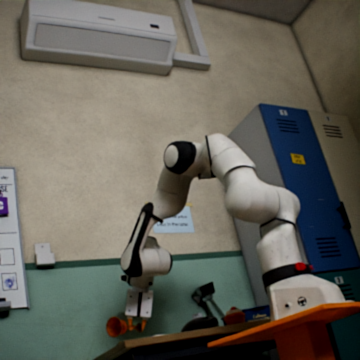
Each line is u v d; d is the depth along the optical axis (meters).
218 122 2.728
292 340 1.193
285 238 1.271
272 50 3.271
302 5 3.334
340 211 2.223
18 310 1.813
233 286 2.318
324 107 3.260
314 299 1.164
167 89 2.654
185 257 2.260
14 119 2.141
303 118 2.382
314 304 1.162
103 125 2.356
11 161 2.052
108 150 2.310
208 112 2.724
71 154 2.206
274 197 1.309
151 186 2.339
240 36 3.170
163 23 2.568
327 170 2.301
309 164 2.257
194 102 2.707
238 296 2.307
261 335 1.230
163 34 2.530
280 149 2.205
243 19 3.274
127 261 1.630
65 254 1.998
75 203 2.115
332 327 1.916
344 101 3.101
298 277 1.216
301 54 3.419
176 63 2.734
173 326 2.089
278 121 2.282
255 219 1.295
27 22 2.184
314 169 2.259
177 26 2.920
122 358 1.479
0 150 2.048
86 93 2.388
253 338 1.255
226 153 1.420
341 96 3.121
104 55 2.424
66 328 1.872
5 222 1.918
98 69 2.488
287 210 1.334
